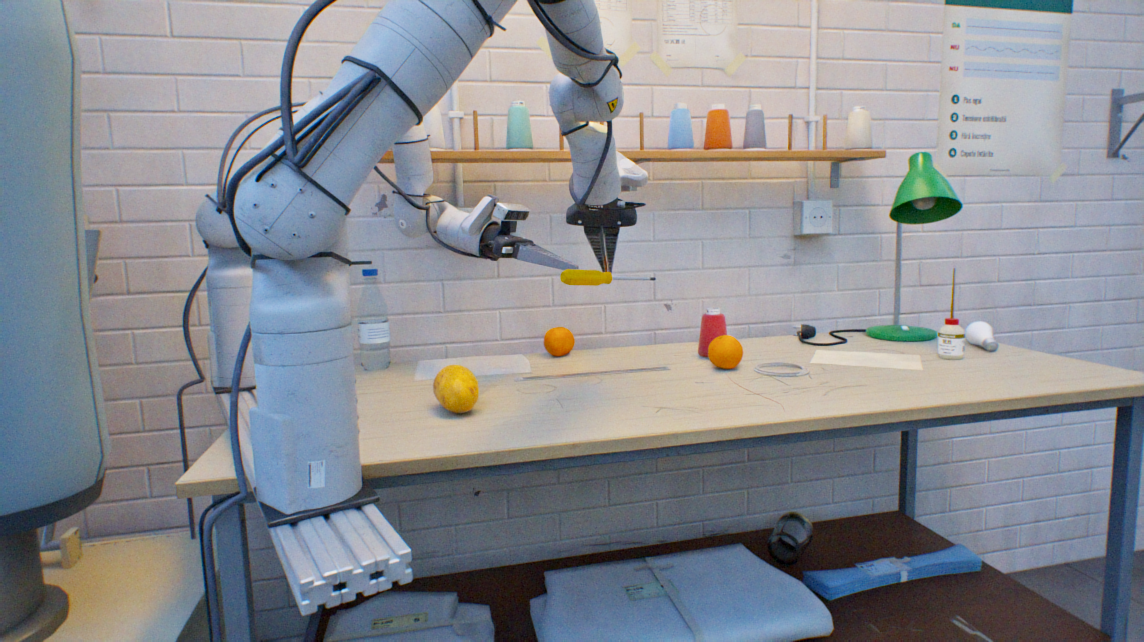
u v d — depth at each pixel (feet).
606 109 3.016
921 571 4.821
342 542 1.949
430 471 2.906
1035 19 6.010
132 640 2.937
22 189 2.638
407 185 4.190
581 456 3.169
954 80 5.892
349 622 4.150
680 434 3.159
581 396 3.825
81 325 2.926
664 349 5.146
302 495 2.085
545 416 3.449
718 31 5.344
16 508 2.704
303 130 1.951
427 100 2.081
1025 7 5.972
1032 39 6.027
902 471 5.889
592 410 3.537
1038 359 4.470
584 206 3.477
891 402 3.542
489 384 4.168
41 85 2.659
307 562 1.811
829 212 5.601
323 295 2.105
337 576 1.757
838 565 5.044
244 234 1.936
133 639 2.944
